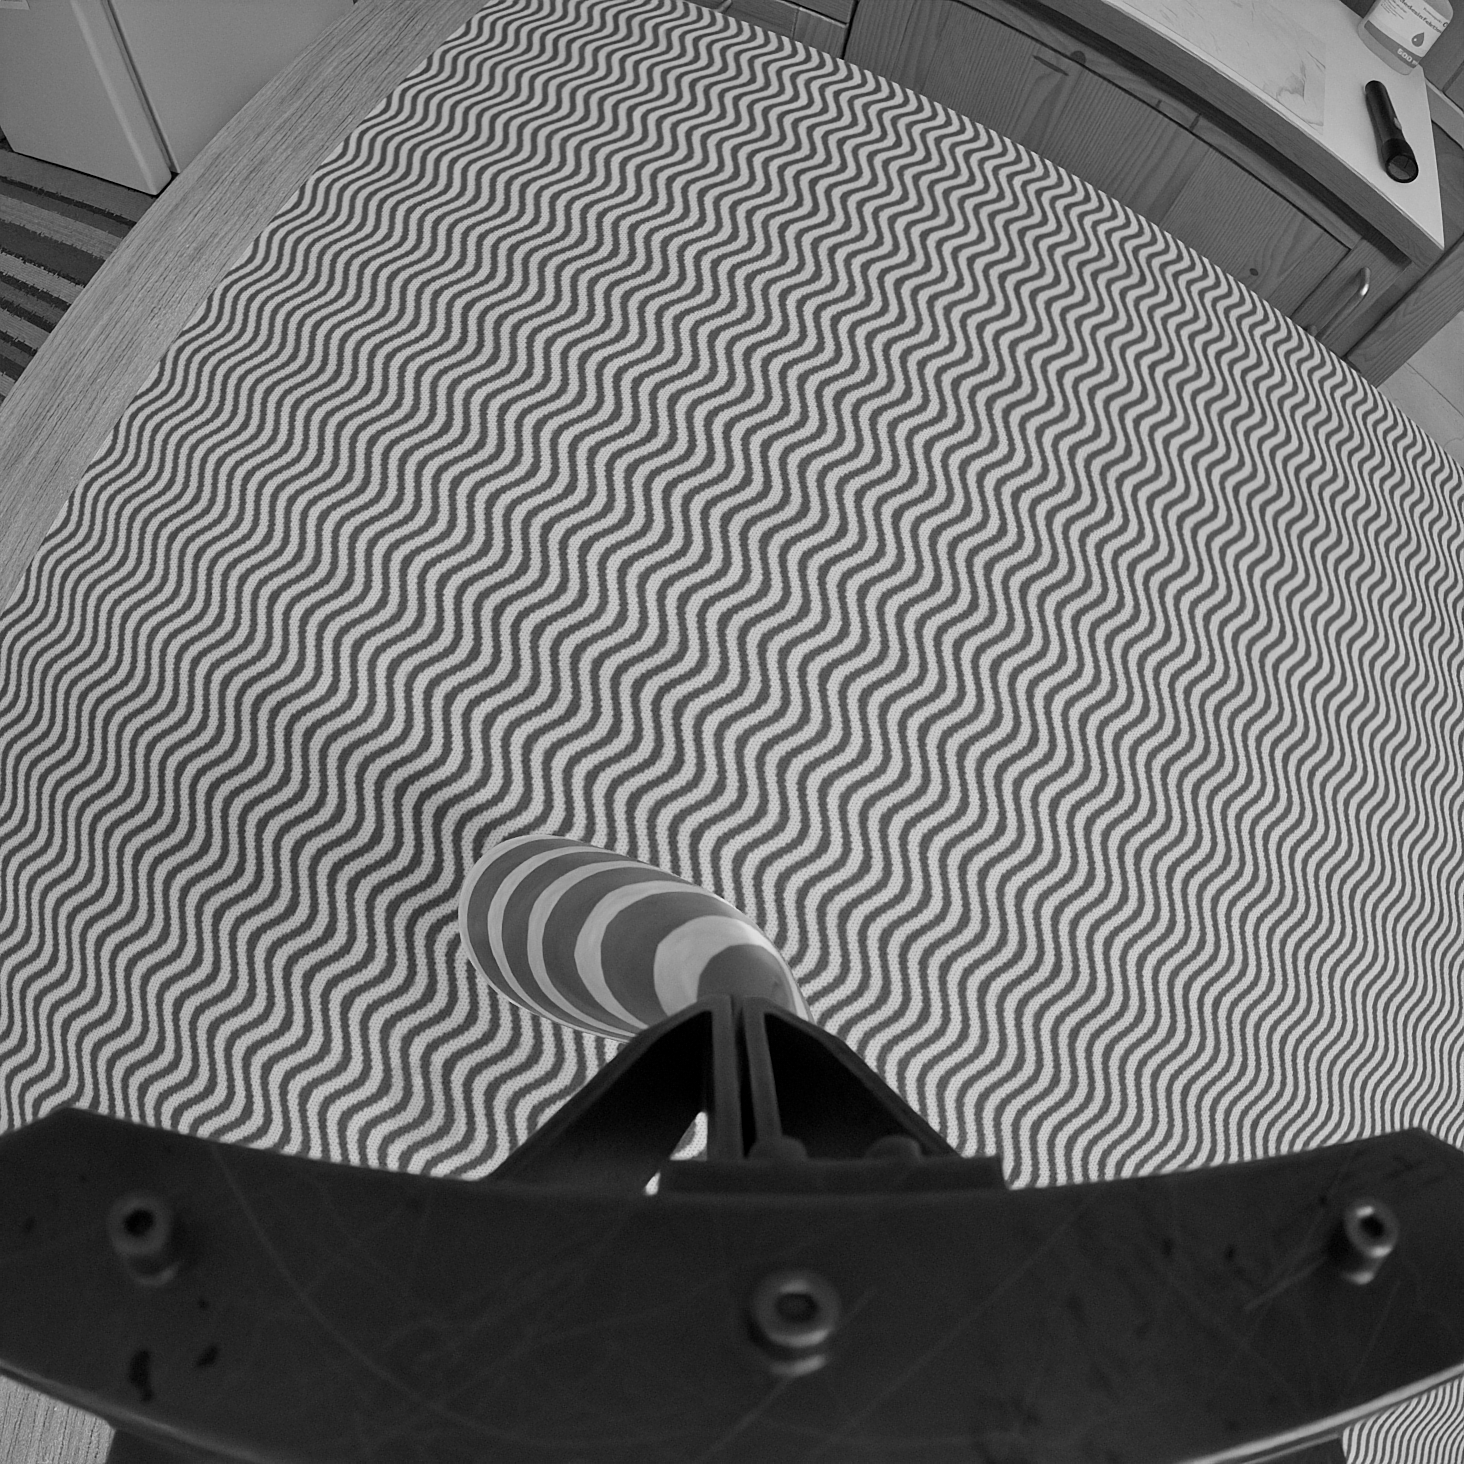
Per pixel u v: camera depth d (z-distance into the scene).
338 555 0.501
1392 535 0.590
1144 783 0.521
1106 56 0.702
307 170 0.560
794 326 0.561
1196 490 0.570
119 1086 0.427
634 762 0.494
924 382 0.562
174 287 0.530
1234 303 0.617
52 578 0.480
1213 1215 0.052
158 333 0.522
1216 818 0.522
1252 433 0.589
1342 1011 0.506
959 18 0.752
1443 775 0.551
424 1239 0.050
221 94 1.327
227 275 0.534
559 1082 0.456
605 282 0.555
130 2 0.981
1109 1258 0.050
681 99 0.600
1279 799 0.530
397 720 0.486
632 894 0.187
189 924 0.451
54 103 1.143
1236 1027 0.497
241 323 0.527
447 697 0.491
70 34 0.950
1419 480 0.608
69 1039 0.428
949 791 0.508
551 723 0.494
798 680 0.512
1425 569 0.588
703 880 0.485
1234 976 0.503
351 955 0.458
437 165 0.567
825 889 0.490
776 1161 0.061
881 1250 0.052
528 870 0.263
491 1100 0.451
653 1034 0.110
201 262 0.536
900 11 0.770
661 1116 0.117
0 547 0.481
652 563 0.518
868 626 0.523
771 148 0.596
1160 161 0.781
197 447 0.506
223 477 0.504
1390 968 0.516
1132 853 0.512
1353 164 0.625
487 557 0.509
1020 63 0.766
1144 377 0.586
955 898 0.496
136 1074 0.430
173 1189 0.050
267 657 0.485
